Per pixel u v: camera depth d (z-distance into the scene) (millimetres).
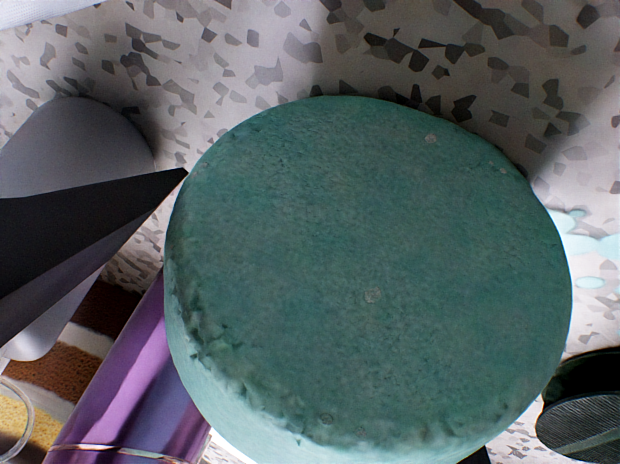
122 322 242
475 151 125
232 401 99
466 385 99
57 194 88
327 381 96
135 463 140
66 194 89
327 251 108
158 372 151
